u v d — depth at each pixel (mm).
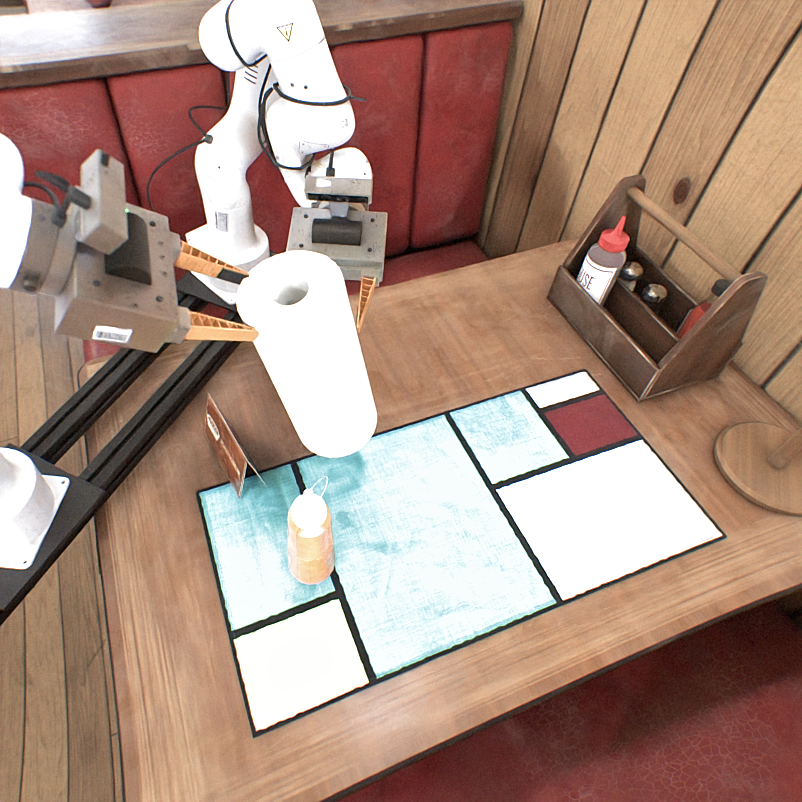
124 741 708
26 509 769
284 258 664
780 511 908
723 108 1010
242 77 976
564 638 791
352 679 752
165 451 959
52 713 1383
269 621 794
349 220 842
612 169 1270
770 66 932
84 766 1322
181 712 727
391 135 1470
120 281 518
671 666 1053
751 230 1018
